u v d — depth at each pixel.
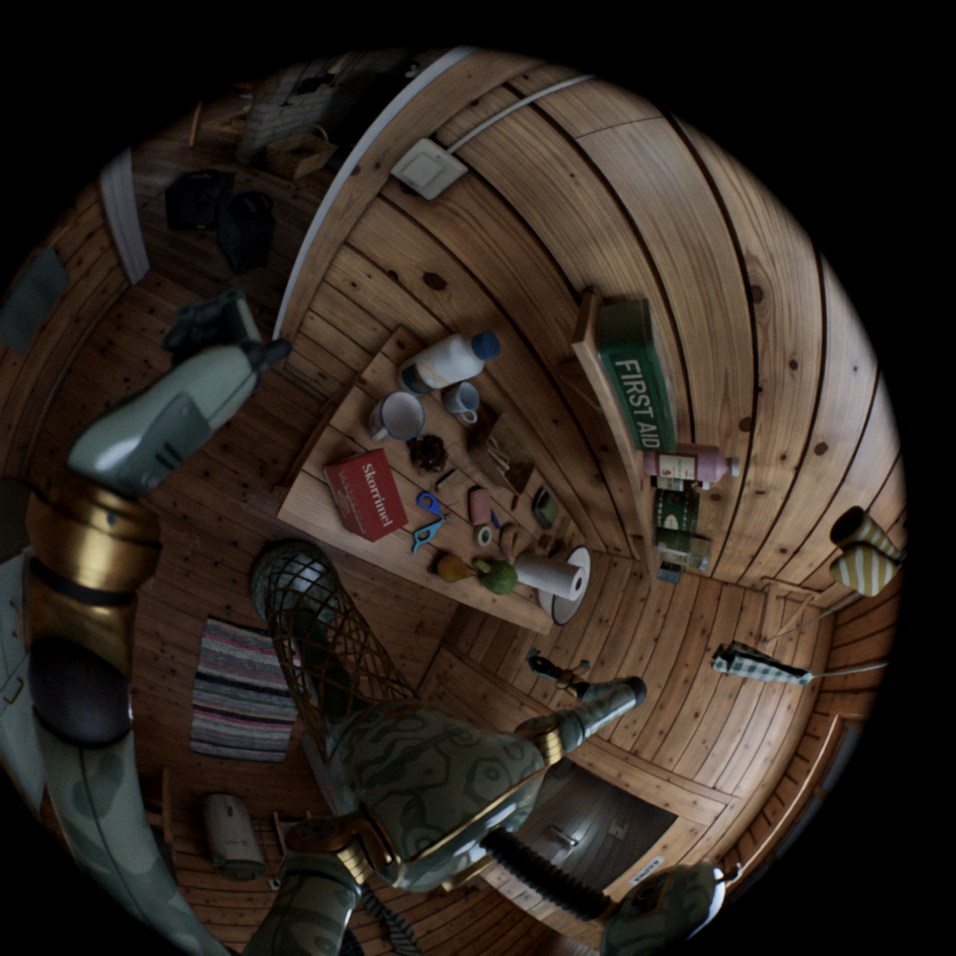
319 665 0.704
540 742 0.333
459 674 1.558
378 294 0.455
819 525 0.176
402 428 0.531
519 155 0.102
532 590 0.987
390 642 1.543
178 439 0.073
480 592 0.810
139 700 0.714
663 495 0.499
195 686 0.913
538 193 0.152
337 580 0.949
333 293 0.481
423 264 0.348
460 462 0.685
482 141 0.093
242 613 1.050
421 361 0.466
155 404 0.059
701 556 0.592
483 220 0.227
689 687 0.666
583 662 0.654
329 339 0.672
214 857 0.434
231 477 0.953
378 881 0.929
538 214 0.185
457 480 0.688
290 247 0.796
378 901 0.674
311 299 0.508
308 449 0.925
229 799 0.916
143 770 0.635
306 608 1.046
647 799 0.517
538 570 0.810
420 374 0.485
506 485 0.708
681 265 0.133
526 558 0.866
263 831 1.020
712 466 0.299
